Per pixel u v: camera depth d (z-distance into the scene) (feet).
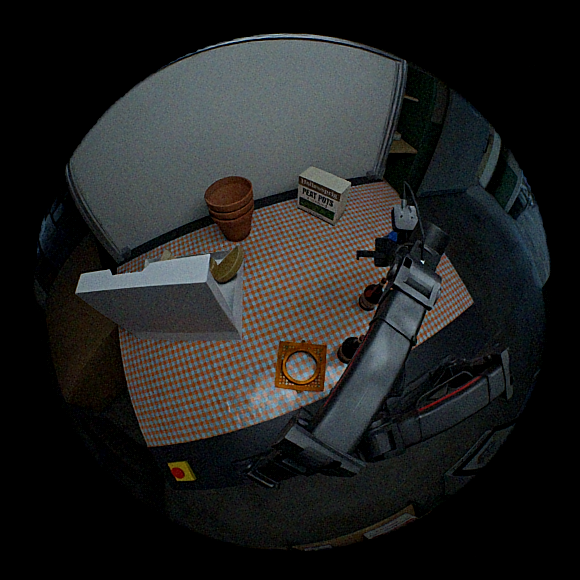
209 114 1.708
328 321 2.346
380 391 0.677
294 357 2.181
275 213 2.981
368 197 3.198
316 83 1.726
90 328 3.048
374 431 0.909
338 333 2.291
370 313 2.389
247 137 2.181
